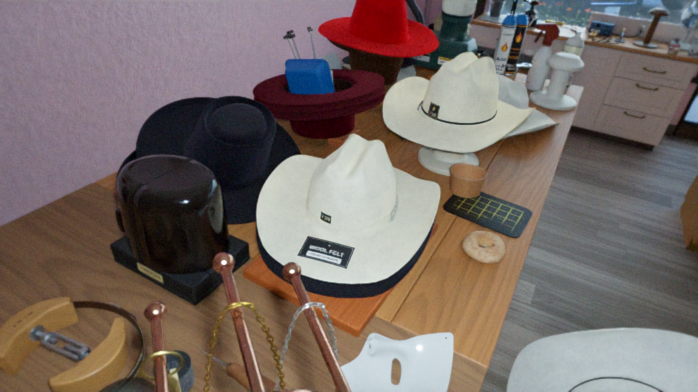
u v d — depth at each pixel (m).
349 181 0.767
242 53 2.562
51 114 1.730
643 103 3.338
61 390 0.572
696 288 2.213
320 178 0.795
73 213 0.922
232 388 0.620
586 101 3.521
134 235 0.713
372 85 1.175
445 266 0.859
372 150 0.830
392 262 0.763
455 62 1.036
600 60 3.347
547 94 1.631
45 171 1.780
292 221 0.839
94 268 0.795
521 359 0.881
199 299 0.737
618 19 3.529
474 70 1.027
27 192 1.745
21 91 1.610
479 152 1.272
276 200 0.878
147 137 0.942
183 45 2.178
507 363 1.775
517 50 1.824
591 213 2.716
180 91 2.252
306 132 1.238
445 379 0.636
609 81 3.374
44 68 1.653
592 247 2.436
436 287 0.810
